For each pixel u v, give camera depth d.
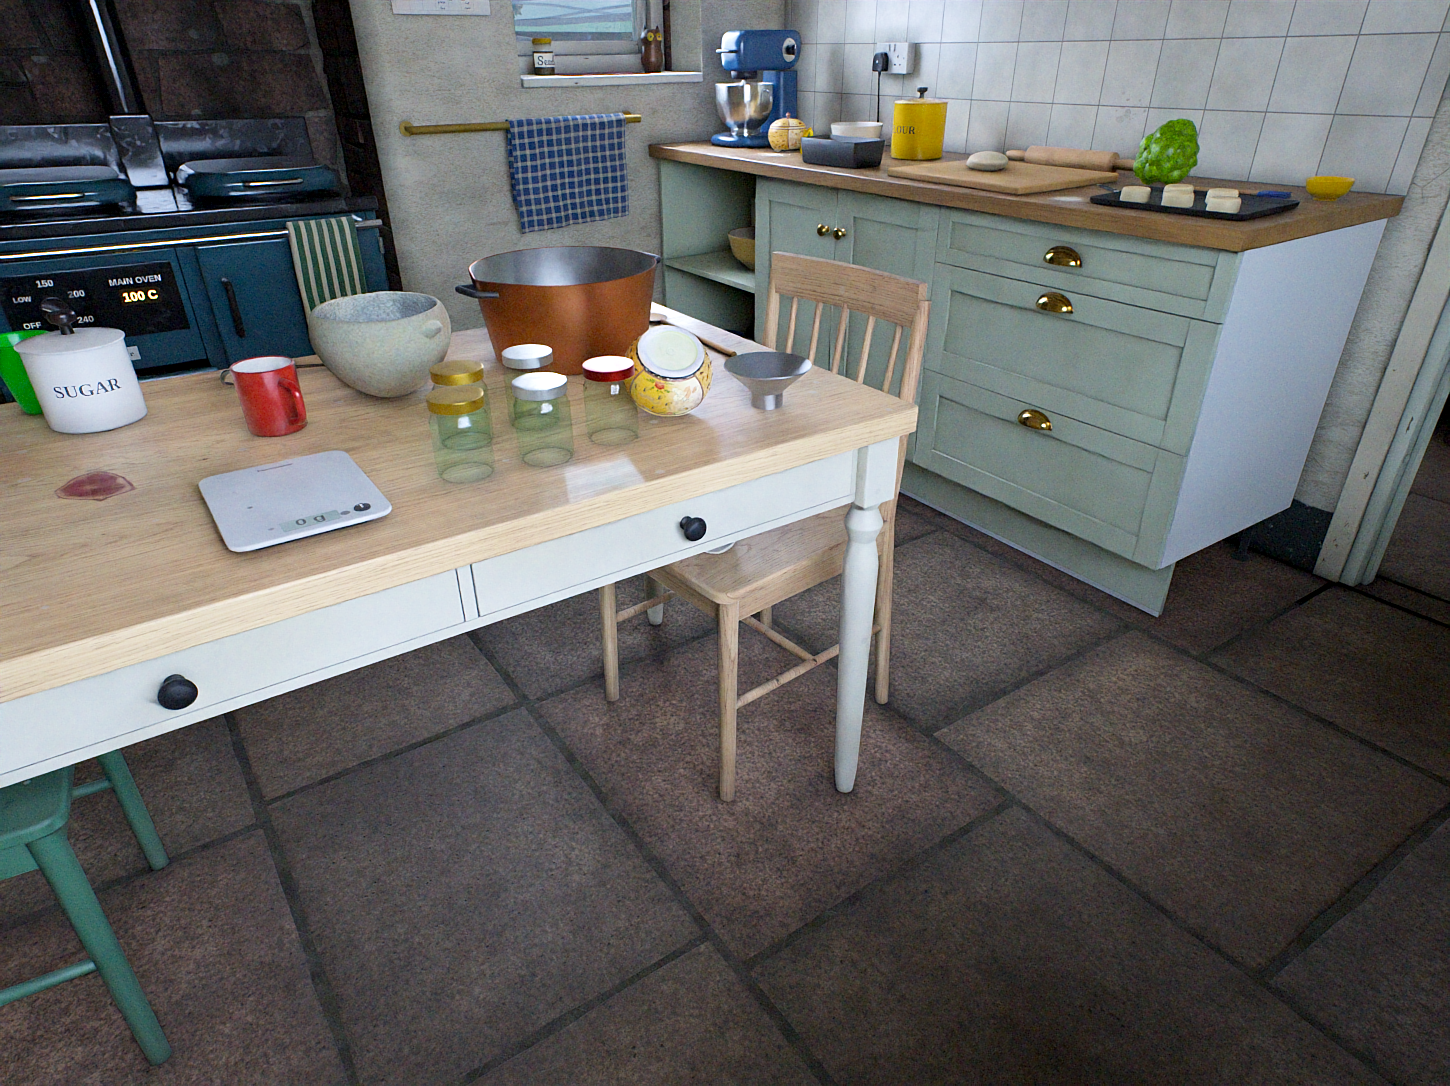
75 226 2.332
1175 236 1.857
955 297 2.419
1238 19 2.217
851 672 1.591
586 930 1.478
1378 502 2.264
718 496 1.263
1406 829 1.659
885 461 1.400
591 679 2.061
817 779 1.772
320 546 1.001
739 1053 1.299
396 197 2.940
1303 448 2.333
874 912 1.504
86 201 2.406
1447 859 1.600
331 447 1.246
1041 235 2.148
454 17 2.838
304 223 2.542
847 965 1.420
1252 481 2.246
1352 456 2.283
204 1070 1.292
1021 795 1.732
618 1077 1.272
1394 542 2.575
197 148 2.923
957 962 1.423
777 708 1.961
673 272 3.589
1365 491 2.266
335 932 1.483
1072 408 2.209
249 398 1.247
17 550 0.999
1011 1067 1.281
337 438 1.274
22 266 2.316
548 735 1.897
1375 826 1.664
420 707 1.978
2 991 1.169
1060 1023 1.337
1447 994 1.381
